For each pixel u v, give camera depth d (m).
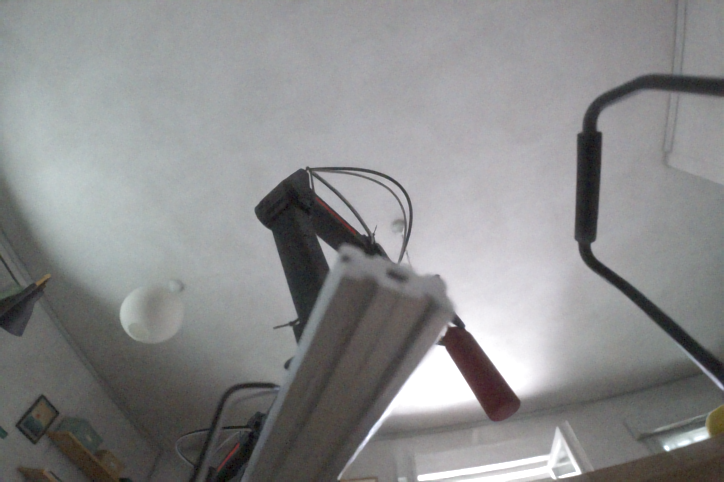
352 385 0.239
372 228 2.292
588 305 2.607
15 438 2.066
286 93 1.907
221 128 1.991
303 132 2.007
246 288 2.511
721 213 2.240
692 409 2.673
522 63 1.828
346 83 1.885
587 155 0.362
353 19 1.737
